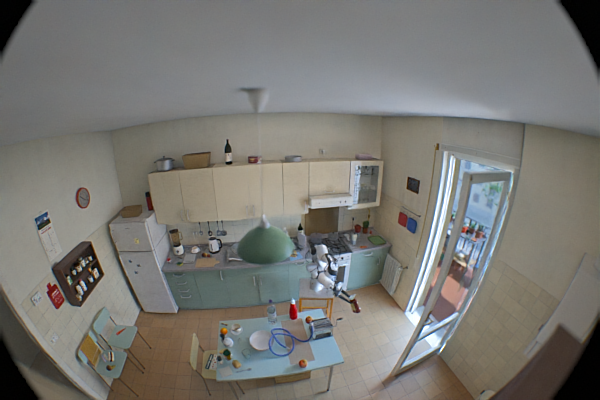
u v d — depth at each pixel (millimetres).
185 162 2536
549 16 89
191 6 241
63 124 902
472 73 477
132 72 482
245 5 268
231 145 2888
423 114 2103
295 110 2633
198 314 2860
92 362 1204
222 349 1604
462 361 1579
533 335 849
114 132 2413
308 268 2471
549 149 876
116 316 2037
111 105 851
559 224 816
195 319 2754
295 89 1138
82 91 478
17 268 704
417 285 2653
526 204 1137
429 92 908
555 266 811
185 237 3126
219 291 2867
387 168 3257
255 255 1233
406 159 2775
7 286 537
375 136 3288
